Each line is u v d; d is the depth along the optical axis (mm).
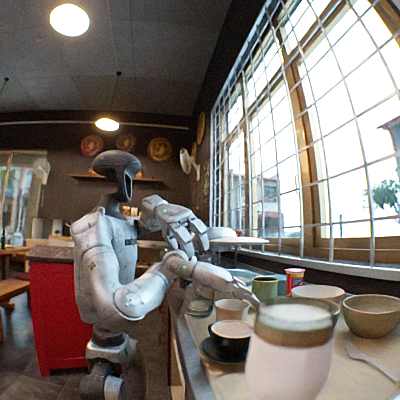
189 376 263
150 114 4589
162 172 4403
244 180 1793
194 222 533
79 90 3622
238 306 489
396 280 371
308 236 920
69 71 3047
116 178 584
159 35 2488
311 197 925
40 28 2014
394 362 189
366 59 474
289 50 1104
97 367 411
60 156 4071
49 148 4051
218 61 2475
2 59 2353
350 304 400
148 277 389
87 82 3412
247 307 436
